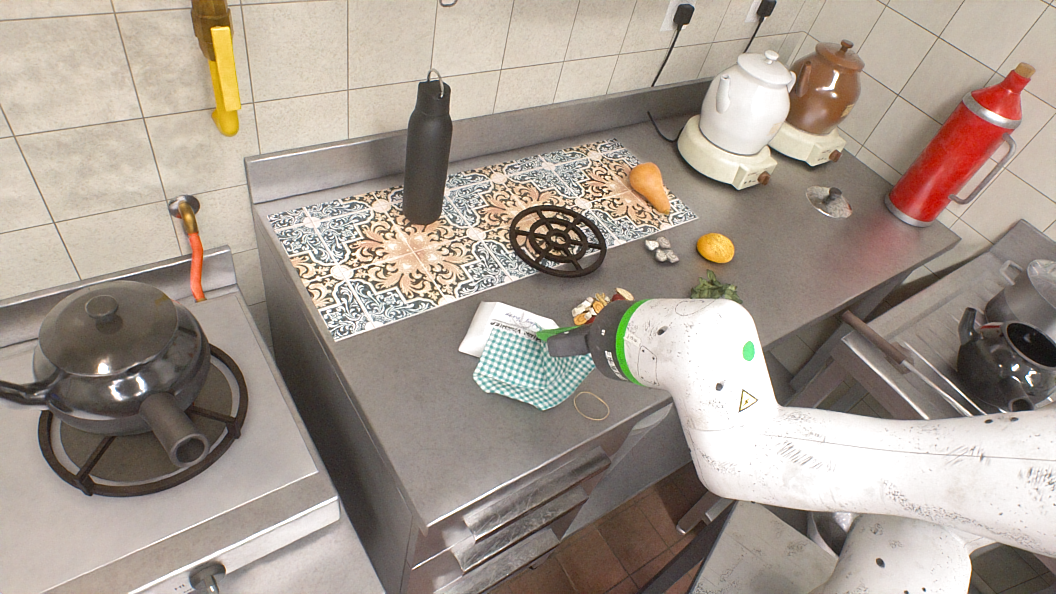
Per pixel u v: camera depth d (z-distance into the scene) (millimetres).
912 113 1534
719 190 1420
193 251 1039
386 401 881
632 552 1737
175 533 782
